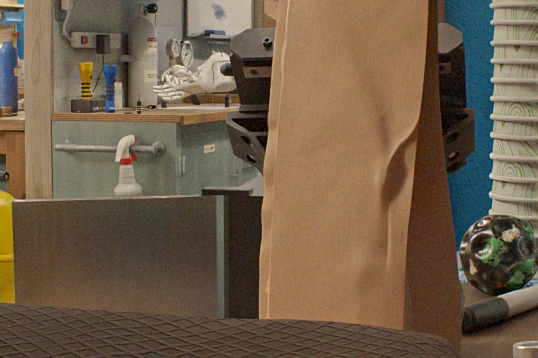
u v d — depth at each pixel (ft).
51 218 7.332
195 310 7.623
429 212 1.618
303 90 1.658
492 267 2.772
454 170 1.914
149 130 11.859
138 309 7.528
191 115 11.862
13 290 12.074
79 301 7.427
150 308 7.547
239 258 7.587
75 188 12.264
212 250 7.611
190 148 12.087
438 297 1.640
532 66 2.937
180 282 7.580
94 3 13.069
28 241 7.309
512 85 2.975
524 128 2.961
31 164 12.446
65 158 12.278
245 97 1.861
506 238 2.760
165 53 14.819
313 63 1.649
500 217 2.862
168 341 0.788
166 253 7.538
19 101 14.776
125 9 13.782
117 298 7.487
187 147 12.017
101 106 12.557
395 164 1.559
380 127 1.571
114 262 7.460
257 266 7.572
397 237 1.550
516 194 2.989
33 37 12.292
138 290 7.516
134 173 11.972
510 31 2.965
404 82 1.559
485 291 2.835
